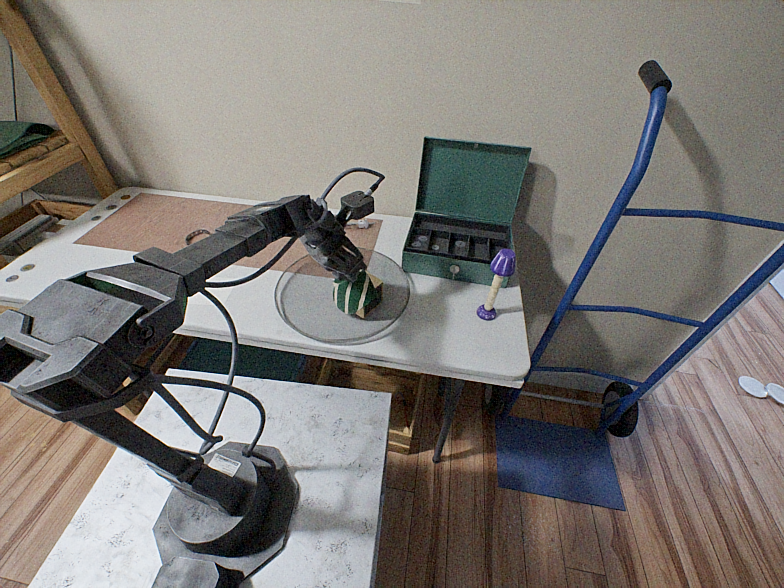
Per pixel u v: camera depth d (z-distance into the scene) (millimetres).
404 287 818
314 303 775
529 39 722
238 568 510
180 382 307
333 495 588
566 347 1333
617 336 1248
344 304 722
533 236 1033
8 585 999
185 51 852
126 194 1094
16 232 1138
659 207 911
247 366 1246
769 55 676
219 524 485
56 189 1232
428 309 770
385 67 802
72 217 1238
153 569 514
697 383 1507
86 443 1284
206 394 715
